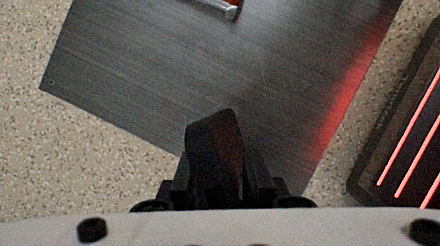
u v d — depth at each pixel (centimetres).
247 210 5.8
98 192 28.7
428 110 18.8
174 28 26.8
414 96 21.2
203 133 10.8
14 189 29.5
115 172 28.4
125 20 27.1
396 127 21.6
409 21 25.1
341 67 25.8
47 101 28.5
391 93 25.7
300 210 5.7
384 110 24.9
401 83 24.0
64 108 28.4
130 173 28.3
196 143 10.7
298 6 25.7
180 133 27.4
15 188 29.5
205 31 26.6
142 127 27.7
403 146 19.6
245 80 26.6
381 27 25.2
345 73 25.8
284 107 26.4
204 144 10.7
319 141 26.4
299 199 9.4
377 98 25.8
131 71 27.4
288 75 26.2
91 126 28.3
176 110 27.3
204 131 10.8
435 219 5.4
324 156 26.6
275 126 26.6
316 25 25.7
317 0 25.5
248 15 26.1
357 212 5.6
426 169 16.5
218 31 26.5
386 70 25.6
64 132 28.6
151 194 28.3
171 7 26.7
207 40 26.6
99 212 28.9
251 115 26.7
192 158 10.7
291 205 9.1
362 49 25.5
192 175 10.8
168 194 11.1
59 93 28.2
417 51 24.1
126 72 27.5
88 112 28.1
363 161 24.3
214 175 10.7
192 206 9.8
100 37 27.4
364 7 25.2
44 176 29.1
